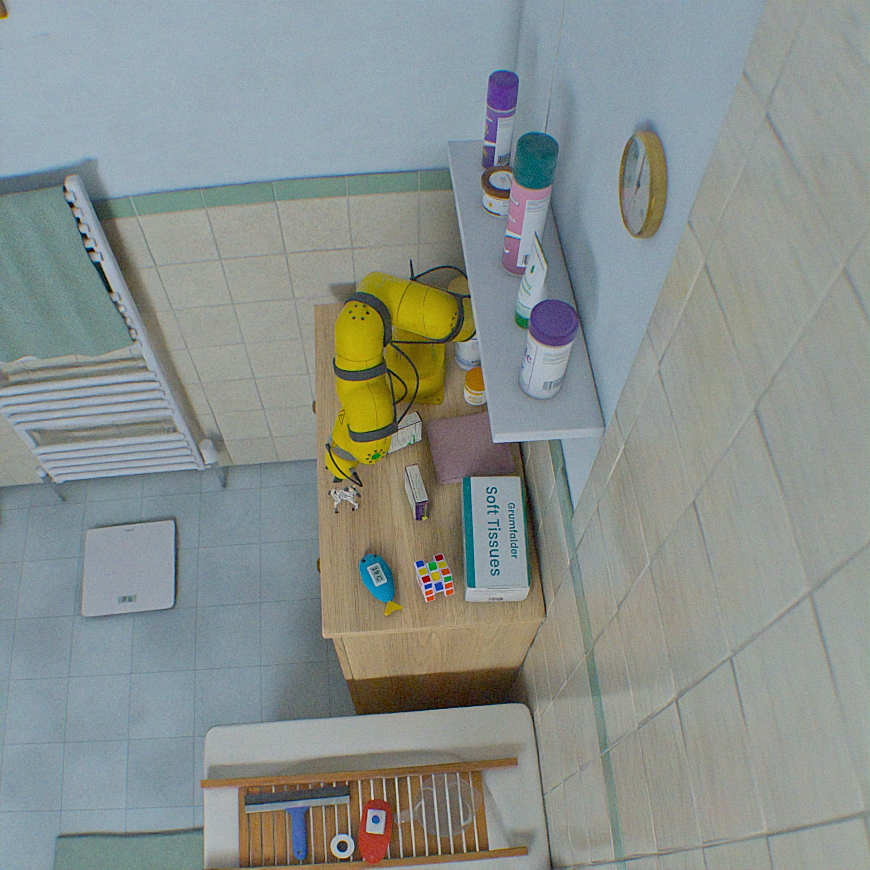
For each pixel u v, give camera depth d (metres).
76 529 2.465
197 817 2.104
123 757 2.170
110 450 2.229
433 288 1.227
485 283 1.107
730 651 0.654
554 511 1.325
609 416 0.988
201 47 1.242
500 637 1.578
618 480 0.943
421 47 1.284
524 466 1.576
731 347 0.599
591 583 1.112
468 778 1.604
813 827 0.514
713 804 0.699
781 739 0.561
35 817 2.097
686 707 0.761
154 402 2.041
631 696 0.950
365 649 1.580
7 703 2.231
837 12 0.388
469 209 1.171
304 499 2.502
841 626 0.472
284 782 1.583
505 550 1.428
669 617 0.798
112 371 2.044
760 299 0.541
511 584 1.401
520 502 1.468
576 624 1.223
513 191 0.985
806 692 0.521
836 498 0.468
